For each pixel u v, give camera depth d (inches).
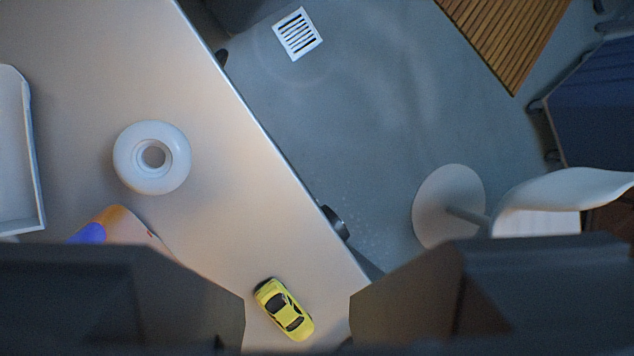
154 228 11.02
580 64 66.84
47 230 9.94
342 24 54.56
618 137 53.84
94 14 9.46
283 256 12.65
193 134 10.97
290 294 12.47
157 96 10.44
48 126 9.53
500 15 63.63
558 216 49.94
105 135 10.12
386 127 60.07
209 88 10.91
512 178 71.96
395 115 60.27
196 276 2.53
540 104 66.84
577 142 62.67
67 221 10.11
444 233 67.55
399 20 57.68
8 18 8.65
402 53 58.83
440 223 66.82
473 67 64.18
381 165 60.94
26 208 9.55
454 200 67.07
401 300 2.54
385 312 3.00
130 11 9.78
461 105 64.58
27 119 8.22
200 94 10.85
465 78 63.95
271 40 51.38
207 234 11.62
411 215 64.41
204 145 11.13
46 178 9.73
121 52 9.90
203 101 10.91
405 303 2.45
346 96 56.72
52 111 9.51
